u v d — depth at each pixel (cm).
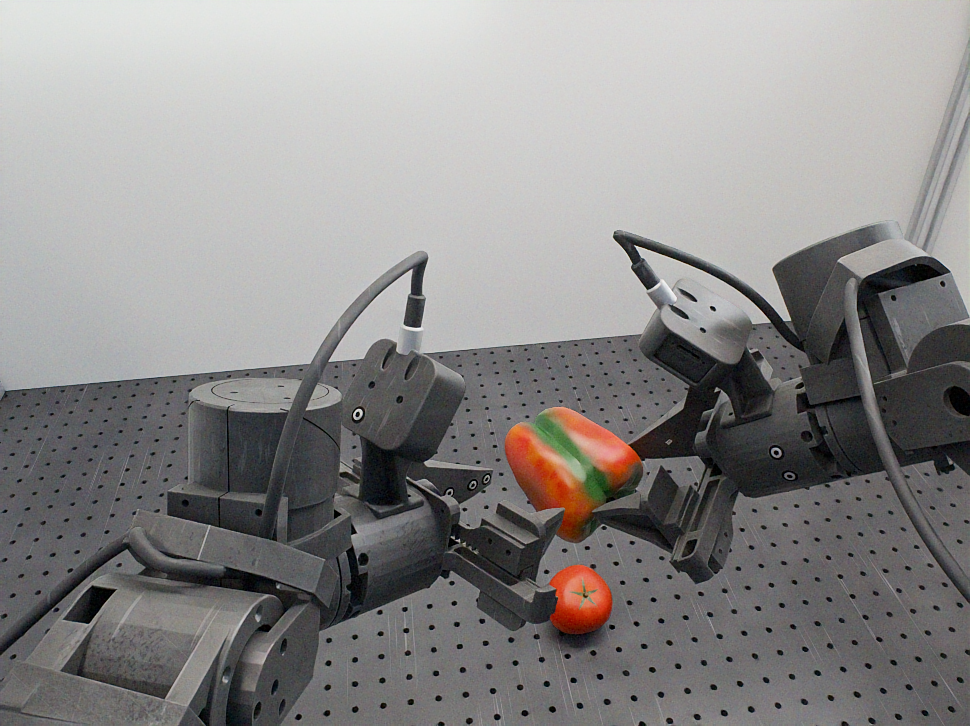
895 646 76.2
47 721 23.2
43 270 101.3
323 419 31.9
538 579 83.2
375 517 37.2
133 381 112.2
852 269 35.8
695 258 40.0
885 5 96.3
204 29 87.6
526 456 52.0
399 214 103.5
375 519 37.1
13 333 105.8
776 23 95.8
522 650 76.4
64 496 94.0
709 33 95.4
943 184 109.3
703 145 103.6
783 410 40.8
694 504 43.1
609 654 75.9
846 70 100.4
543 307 114.9
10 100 89.1
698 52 96.5
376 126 96.4
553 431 52.9
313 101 93.7
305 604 29.7
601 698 72.3
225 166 96.7
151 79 89.9
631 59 95.9
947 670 74.1
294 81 92.1
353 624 79.0
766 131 103.7
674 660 75.3
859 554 85.3
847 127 104.9
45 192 95.6
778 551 85.8
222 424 30.5
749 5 94.1
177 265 103.4
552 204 105.6
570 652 76.1
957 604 80.3
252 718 25.7
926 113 105.3
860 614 79.2
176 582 28.4
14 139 91.6
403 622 79.1
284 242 103.5
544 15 91.6
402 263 34.0
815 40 97.6
